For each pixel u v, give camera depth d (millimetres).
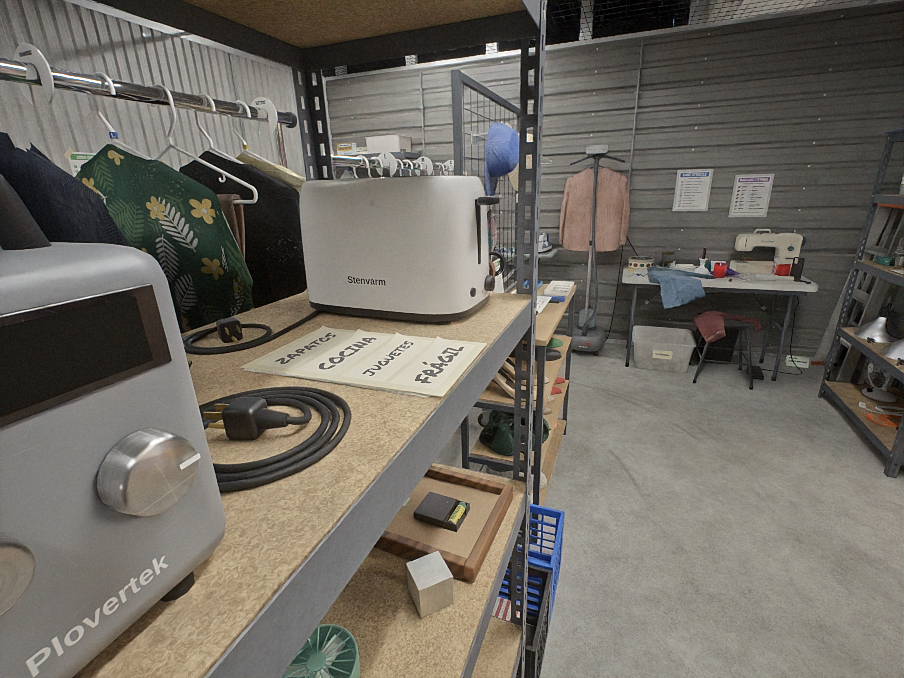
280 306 708
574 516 1945
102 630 164
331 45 726
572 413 2813
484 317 614
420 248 553
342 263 605
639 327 3709
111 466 156
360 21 631
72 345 146
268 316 653
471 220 577
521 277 734
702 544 1774
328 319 628
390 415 357
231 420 319
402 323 599
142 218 825
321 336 543
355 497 264
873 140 2962
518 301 692
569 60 3445
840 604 1509
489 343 513
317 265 627
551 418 2059
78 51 2372
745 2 5096
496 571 661
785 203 3228
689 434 2541
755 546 1757
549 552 1759
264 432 338
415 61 3913
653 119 3363
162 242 825
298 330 583
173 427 183
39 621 145
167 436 168
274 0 553
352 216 577
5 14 2098
